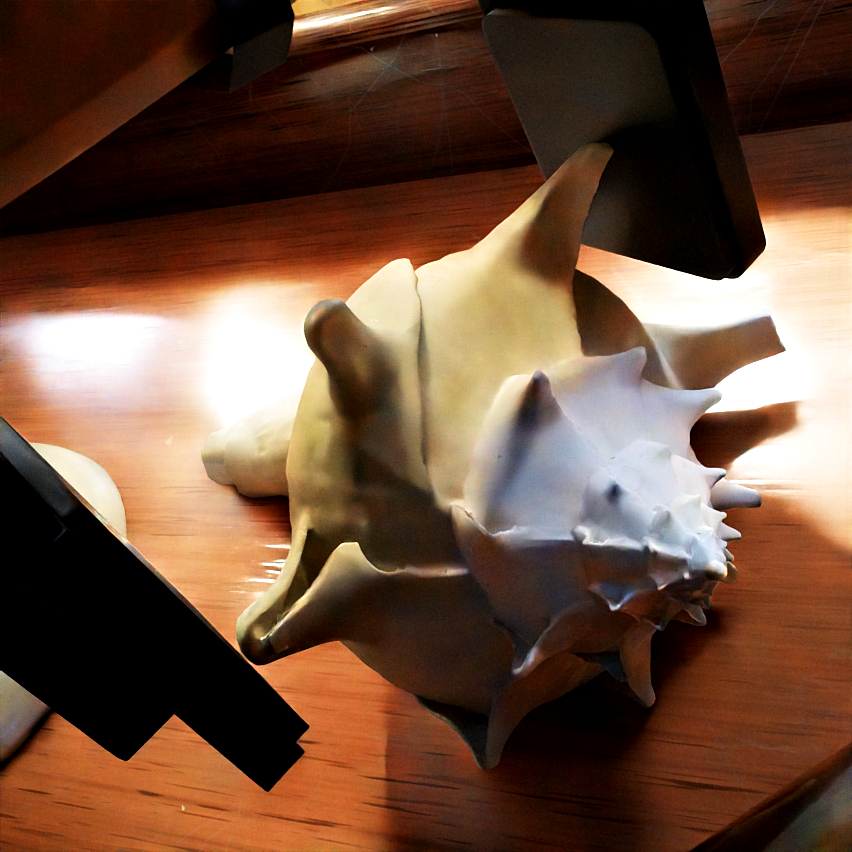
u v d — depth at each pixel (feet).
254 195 0.823
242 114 0.758
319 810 0.437
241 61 0.210
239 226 0.812
